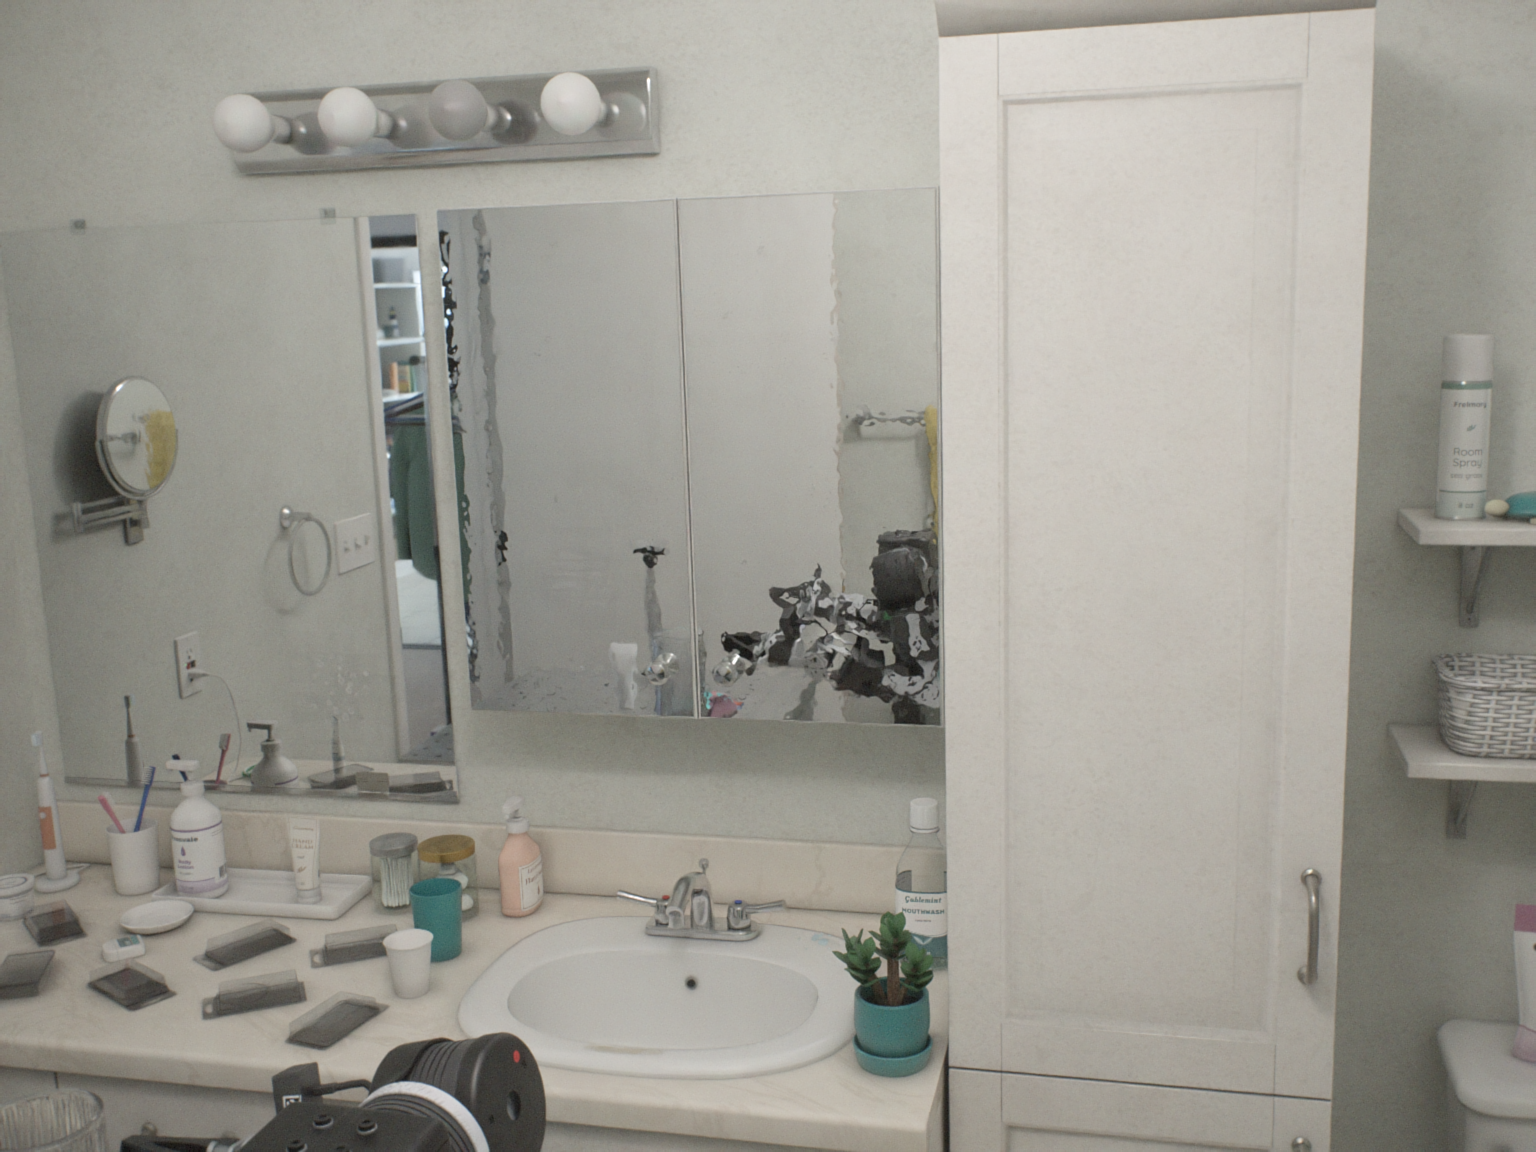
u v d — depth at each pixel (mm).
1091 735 1673
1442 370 1831
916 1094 1710
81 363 2343
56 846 2386
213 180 2243
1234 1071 1706
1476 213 1870
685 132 2072
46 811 2371
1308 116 1506
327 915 2237
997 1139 1787
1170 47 1522
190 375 2305
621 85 2045
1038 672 1674
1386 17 1852
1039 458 1630
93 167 2283
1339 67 1491
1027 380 1620
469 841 2236
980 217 1595
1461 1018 2059
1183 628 1628
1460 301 1893
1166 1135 1739
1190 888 1680
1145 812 1675
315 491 2294
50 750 2498
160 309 2295
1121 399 1598
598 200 2117
